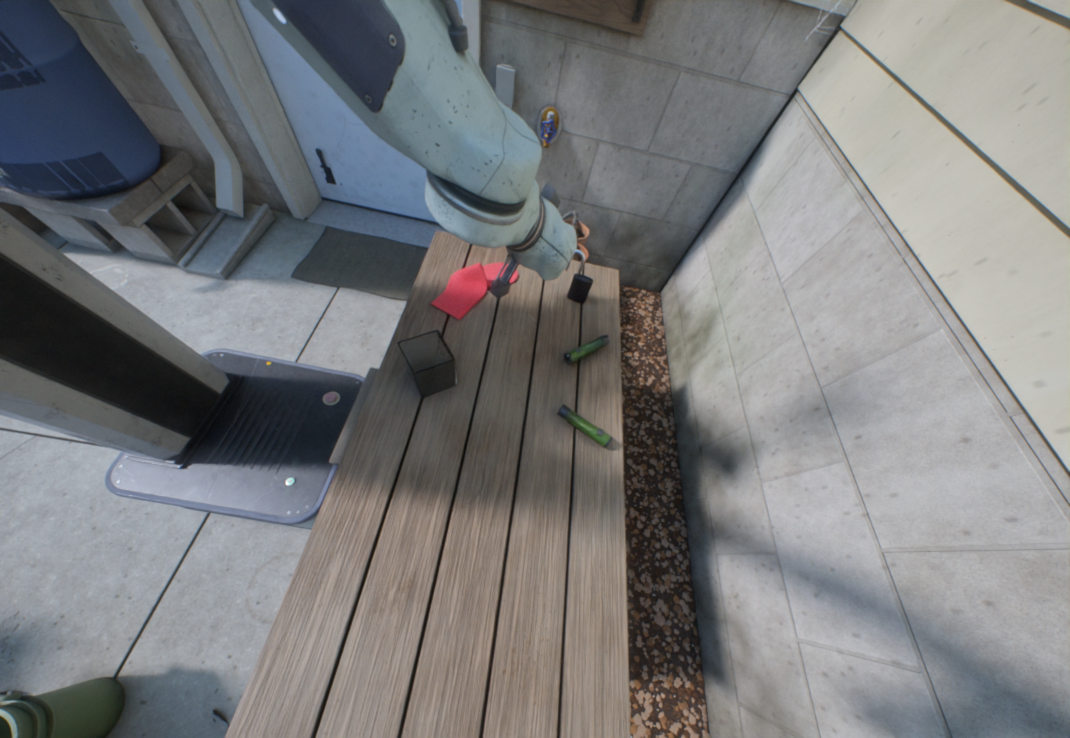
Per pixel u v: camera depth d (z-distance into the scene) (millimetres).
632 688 847
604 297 700
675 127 1024
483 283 647
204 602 805
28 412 470
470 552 432
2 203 1142
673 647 903
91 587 788
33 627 742
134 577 808
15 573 780
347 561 407
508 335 613
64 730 601
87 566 805
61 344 480
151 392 613
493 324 655
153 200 1134
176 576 821
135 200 1083
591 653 399
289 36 144
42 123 872
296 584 389
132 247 1207
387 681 360
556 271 349
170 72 1017
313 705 343
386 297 1338
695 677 876
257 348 1147
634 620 921
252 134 1184
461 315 614
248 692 341
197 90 1112
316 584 392
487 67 959
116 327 541
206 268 1247
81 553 815
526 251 321
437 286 645
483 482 478
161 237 1275
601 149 1104
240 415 764
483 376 563
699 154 1078
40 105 854
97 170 988
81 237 1197
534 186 253
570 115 1033
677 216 1267
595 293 701
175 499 667
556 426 538
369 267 1394
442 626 390
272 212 1473
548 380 578
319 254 1388
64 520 841
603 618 418
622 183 1189
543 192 310
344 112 1219
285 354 1152
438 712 354
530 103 1020
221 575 835
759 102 946
